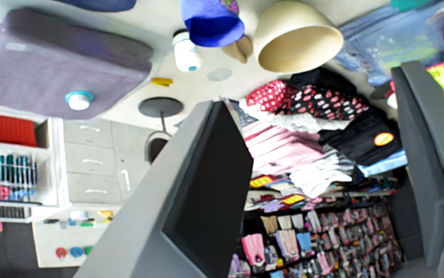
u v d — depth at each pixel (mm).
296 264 4296
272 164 1369
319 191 1895
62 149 2020
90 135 2215
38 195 2168
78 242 2383
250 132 1394
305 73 976
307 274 4272
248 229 3839
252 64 932
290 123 1145
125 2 585
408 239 8439
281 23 625
